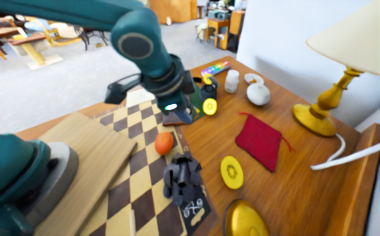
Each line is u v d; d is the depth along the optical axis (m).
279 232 0.210
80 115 0.399
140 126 0.379
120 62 2.046
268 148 0.317
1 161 0.183
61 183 0.238
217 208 0.234
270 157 0.300
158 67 0.140
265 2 0.683
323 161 0.295
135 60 0.122
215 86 0.484
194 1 4.476
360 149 0.292
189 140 0.341
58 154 0.268
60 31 2.558
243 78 0.577
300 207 0.234
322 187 0.257
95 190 0.247
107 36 3.264
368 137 0.299
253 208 0.210
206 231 0.212
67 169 0.252
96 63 2.029
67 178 0.250
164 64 0.140
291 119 0.392
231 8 3.618
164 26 4.106
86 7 0.116
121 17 0.118
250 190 0.254
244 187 0.258
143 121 0.393
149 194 0.251
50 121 0.398
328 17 0.481
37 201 0.208
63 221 0.214
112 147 0.315
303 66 0.599
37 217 0.207
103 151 0.308
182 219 0.223
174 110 0.179
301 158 0.301
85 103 1.299
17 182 0.193
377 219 0.179
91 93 1.426
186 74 0.196
